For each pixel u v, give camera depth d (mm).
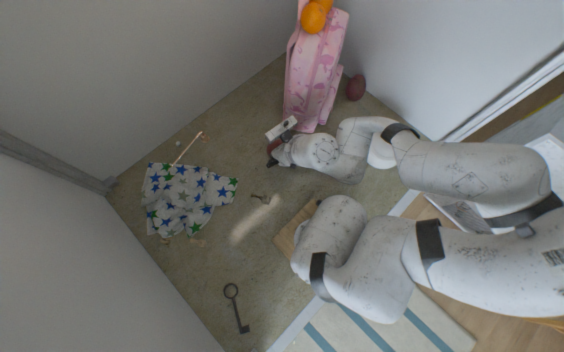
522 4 486
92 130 621
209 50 710
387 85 846
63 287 352
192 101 805
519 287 236
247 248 731
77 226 508
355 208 441
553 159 988
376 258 341
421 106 804
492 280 255
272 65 962
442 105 749
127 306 443
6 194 401
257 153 835
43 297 312
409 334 1456
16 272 307
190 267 711
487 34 557
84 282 396
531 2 475
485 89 634
